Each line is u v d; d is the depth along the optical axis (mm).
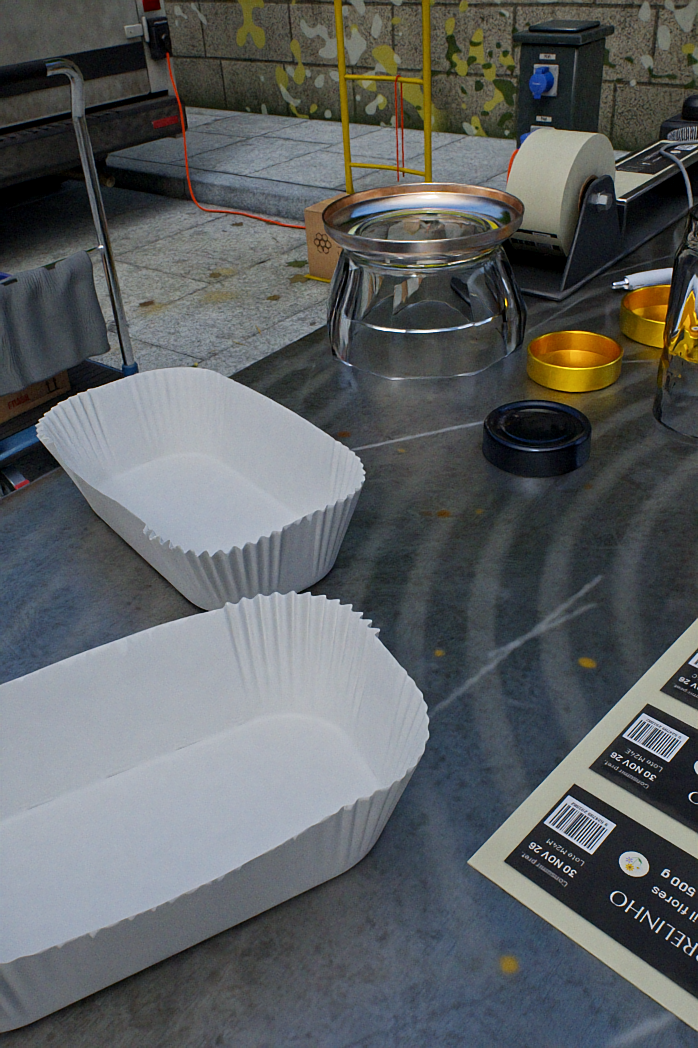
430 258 610
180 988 295
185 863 333
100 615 454
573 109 2698
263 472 537
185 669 370
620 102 4150
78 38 3518
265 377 672
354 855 318
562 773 357
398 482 542
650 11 3894
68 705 353
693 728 371
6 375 1927
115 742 365
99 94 3664
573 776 355
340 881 324
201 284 3340
